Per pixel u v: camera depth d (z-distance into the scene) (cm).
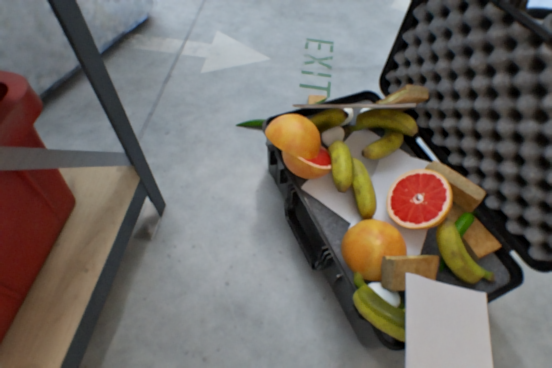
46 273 51.3
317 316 65.6
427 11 61.8
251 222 75.6
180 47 106.9
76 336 47.4
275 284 68.4
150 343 61.3
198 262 70.0
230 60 104.8
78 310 48.8
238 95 96.8
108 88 45.8
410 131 65.3
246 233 74.1
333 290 66.3
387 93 77.7
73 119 88.6
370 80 103.7
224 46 108.4
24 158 33.5
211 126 89.9
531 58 47.9
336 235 61.0
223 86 98.4
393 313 46.6
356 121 70.9
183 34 110.6
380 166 67.6
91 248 53.9
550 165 50.5
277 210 77.6
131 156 55.8
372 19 121.8
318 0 126.5
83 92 94.0
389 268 51.4
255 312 65.3
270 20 117.7
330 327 64.6
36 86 85.5
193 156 84.3
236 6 121.2
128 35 108.7
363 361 61.7
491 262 59.9
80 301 49.5
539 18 129.1
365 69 106.4
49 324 47.6
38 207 47.7
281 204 78.5
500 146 55.5
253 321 64.4
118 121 49.8
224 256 71.0
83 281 51.0
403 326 45.1
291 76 102.5
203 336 62.5
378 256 53.5
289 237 74.1
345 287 59.0
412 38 66.7
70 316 48.3
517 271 57.9
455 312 47.7
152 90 95.9
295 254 72.1
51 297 49.5
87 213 57.1
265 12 120.2
